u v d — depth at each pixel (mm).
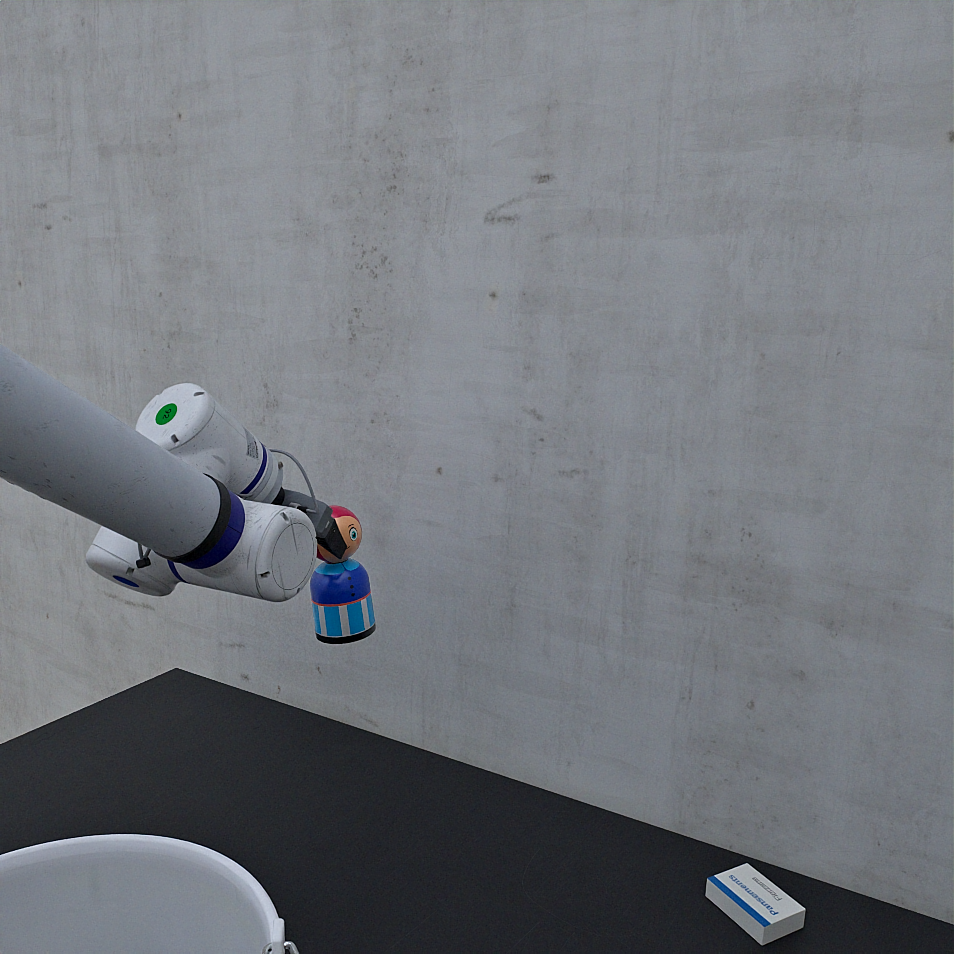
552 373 1244
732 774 1200
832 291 1038
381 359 1394
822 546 1090
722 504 1147
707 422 1140
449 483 1365
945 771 1058
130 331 1693
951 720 1046
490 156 1239
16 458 604
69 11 1638
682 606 1199
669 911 1022
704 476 1154
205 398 942
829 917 1022
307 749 1370
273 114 1428
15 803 1194
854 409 1046
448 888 1049
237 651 1681
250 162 1469
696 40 1072
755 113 1050
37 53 1703
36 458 613
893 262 1000
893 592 1056
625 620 1246
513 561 1327
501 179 1236
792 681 1137
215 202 1525
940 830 1072
